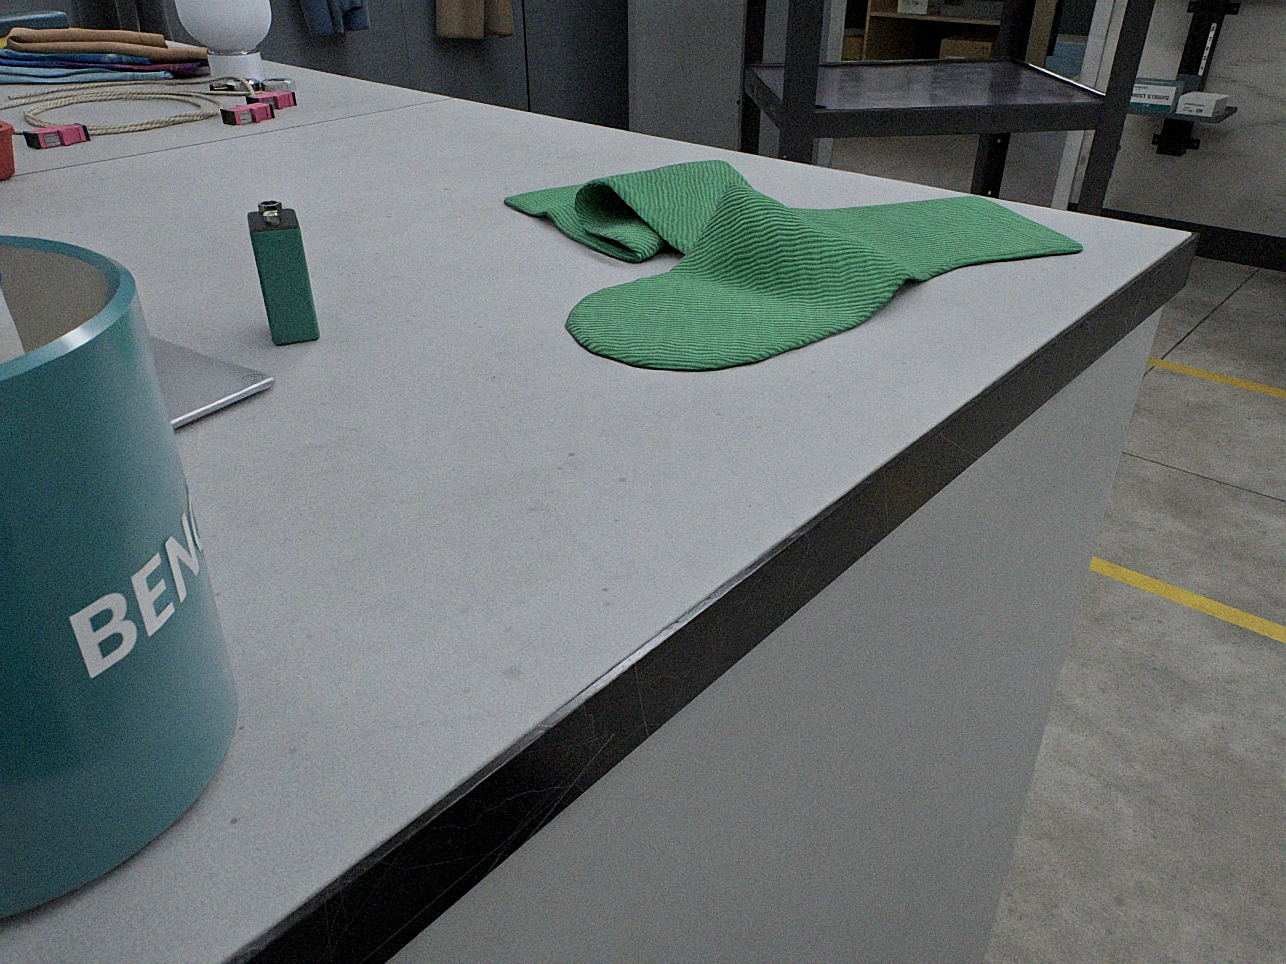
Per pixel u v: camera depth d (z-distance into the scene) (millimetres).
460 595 254
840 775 382
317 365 373
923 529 360
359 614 248
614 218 508
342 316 414
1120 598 1755
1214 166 3153
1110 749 1456
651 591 255
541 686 225
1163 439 2240
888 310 417
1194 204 3228
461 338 394
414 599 253
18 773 162
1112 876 1275
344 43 2892
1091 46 3233
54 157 639
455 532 278
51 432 147
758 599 270
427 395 351
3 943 173
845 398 348
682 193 500
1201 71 3037
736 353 373
